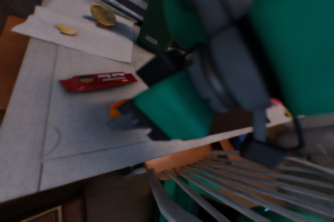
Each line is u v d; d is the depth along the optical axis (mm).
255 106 61
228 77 52
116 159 155
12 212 496
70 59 209
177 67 80
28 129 133
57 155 132
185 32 96
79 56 221
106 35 291
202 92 66
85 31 266
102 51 252
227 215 486
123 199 677
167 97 51
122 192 692
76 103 172
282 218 333
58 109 157
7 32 347
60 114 155
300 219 186
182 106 54
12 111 136
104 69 230
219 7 52
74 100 173
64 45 217
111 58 253
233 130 308
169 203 217
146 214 685
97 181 670
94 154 148
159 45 315
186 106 55
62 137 143
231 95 62
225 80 56
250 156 89
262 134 82
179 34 97
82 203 369
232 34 50
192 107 59
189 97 60
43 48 197
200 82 64
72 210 346
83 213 360
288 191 1197
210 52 63
